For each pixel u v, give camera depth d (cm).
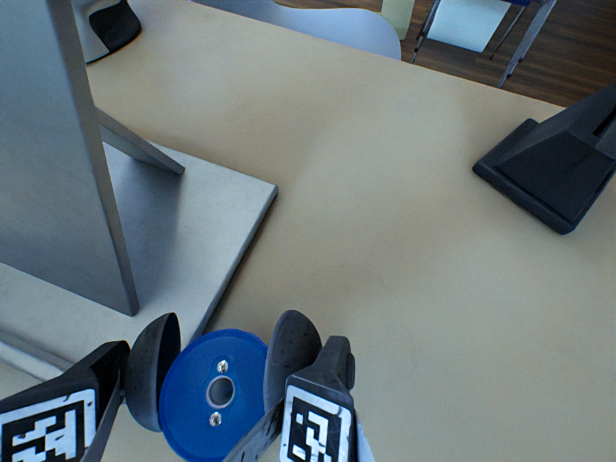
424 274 17.0
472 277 17.1
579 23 209.2
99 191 9.3
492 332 15.6
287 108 23.3
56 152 8.8
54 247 12.0
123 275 11.9
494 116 25.1
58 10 6.5
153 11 29.0
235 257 15.6
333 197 19.2
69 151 8.6
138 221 16.1
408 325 15.4
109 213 10.0
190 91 23.3
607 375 15.0
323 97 24.4
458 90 26.6
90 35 23.1
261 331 14.6
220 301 15.2
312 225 18.0
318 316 15.2
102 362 8.2
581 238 19.2
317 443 6.0
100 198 9.5
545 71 171.7
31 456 5.9
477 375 14.4
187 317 13.8
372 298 16.0
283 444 6.5
